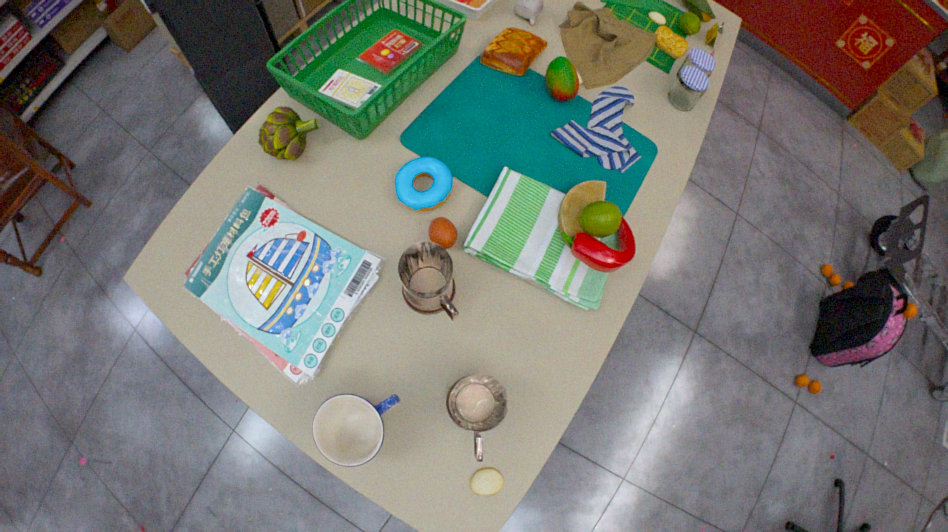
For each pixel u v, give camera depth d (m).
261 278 0.637
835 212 1.666
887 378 1.400
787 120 1.831
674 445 1.308
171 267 0.651
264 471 1.221
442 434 0.596
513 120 0.769
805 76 1.887
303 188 0.709
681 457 1.295
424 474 0.576
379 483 0.567
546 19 0.875
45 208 1.471
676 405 1.354
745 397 1.367
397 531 1.190
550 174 0.735
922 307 1.260
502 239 0.676
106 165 1.554
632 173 0.747
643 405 1.352
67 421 1.186
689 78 0.734
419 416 0.602
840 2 1.403
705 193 1.632
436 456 0.585
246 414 1.277
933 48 2.123
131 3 1.618
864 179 1.763
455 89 0.787
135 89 1.703
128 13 1.639
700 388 1.375
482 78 0.799
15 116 1.120
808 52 1.758
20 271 1.362
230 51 1.089
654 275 1.503
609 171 0.745
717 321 1.457
